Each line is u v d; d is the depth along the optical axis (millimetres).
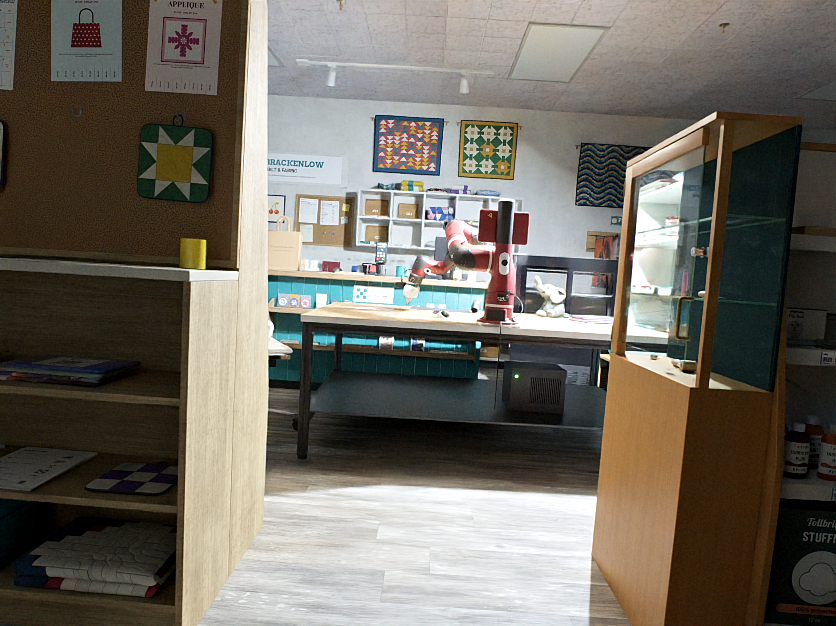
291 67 5356
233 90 1566
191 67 1562
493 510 2321
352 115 6267
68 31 1563
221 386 1534
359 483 2526
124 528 1587
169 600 1378
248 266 1697
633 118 6193
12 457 1548
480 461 2937
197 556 1432
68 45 1566
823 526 1368
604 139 6218
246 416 1771
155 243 1603
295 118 6285
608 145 6189
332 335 4301
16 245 1614
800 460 1375
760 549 1334
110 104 1577
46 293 1638
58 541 1488
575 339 2759
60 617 1396
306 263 4316
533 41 4410
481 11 3985
